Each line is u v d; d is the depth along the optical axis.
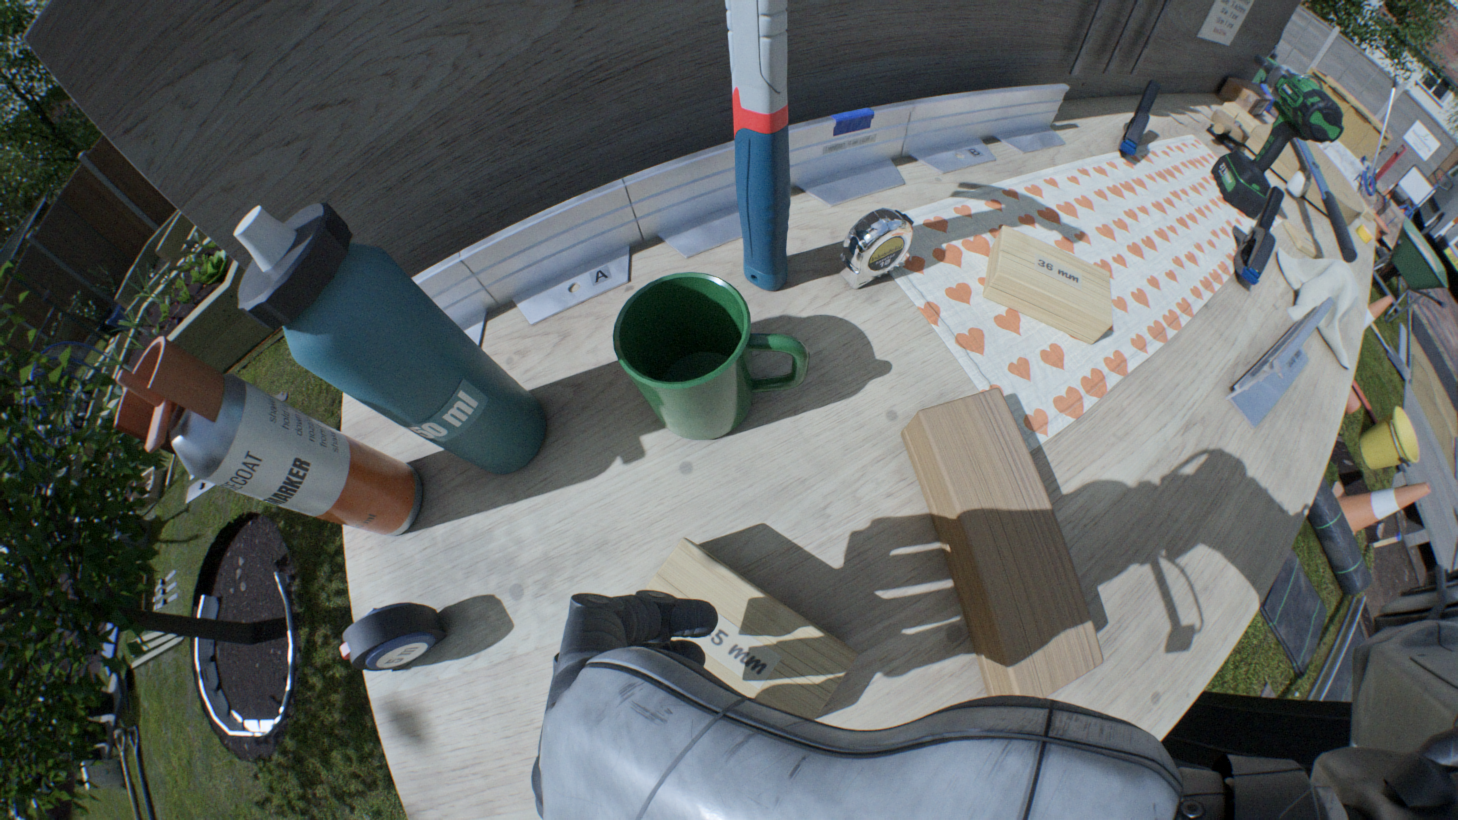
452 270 0.321
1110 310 0.302
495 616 0.254
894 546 0.268
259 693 0.838
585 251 0.382
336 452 0.213
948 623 0.242
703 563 0.228
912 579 0.257
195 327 1.228
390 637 0.194
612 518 0.286
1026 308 0.337
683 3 0.275
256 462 0.151
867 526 0.276
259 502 1.146
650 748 0.058
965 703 0.055
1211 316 0.339
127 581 0.394
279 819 0.563
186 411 0.116
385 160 0.260
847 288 0.367
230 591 1.019
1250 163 0.385
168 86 0.099
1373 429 0.866
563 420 0.323
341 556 1.062
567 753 0.063
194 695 0.709
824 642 0.205
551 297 0.377
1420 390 1.013
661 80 0.330
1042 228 0.396
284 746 0.714
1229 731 0.271
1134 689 0.199
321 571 1.033
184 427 0.114
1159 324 0.335
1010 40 0.414
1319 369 0.295
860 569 0.263
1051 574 0.210
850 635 0.244
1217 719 0.310
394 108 0.233
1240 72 0.651
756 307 0.362
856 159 0.431
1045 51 0.445
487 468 0.284
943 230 0.395
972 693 0.219
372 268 0.151
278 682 0.876
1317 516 0.810
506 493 0.297
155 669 0.701
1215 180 0.465
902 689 0.225
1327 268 0.289
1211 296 0.353
